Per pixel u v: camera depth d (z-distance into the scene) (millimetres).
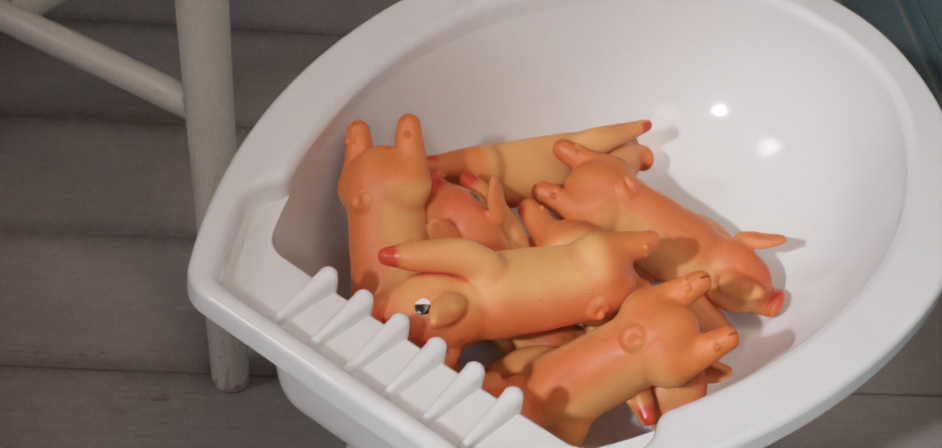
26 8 1187
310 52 1556
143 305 1279
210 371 1237
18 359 1218
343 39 898
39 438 1165
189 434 1188
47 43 1165
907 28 1567
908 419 1297
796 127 1002
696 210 1002
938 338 1374
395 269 823
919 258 824
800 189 990
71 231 1330
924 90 937
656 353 784
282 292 767
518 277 793
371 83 884
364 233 824
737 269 906
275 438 1196
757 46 1008
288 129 834
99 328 1254
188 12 1088
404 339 754
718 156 1017
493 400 733
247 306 736
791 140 1003
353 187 830
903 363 1345
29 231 1324
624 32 1006
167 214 1361
